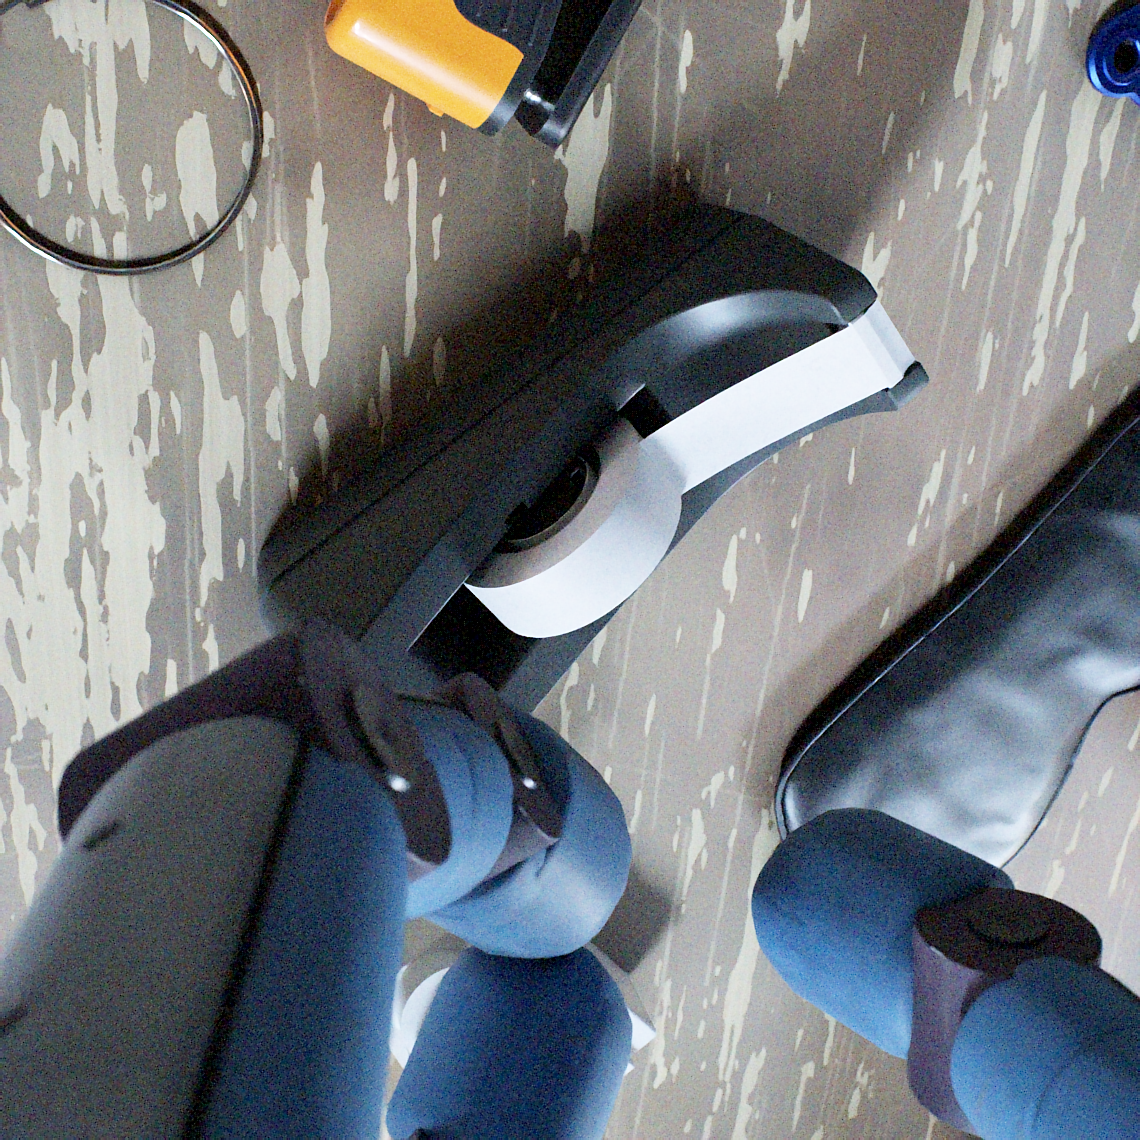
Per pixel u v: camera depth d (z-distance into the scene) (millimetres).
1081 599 452
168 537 360
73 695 372
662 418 353
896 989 132
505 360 364
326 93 324
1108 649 466
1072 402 432
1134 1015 115
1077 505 439
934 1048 128
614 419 349
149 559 362
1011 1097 115
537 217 353
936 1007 127
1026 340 416
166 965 59
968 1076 121
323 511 362
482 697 123
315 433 360
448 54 296
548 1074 136
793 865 145
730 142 360
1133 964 570
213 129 320
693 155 358
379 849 79
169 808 72
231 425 352
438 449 347
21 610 357
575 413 337
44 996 59
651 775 446
